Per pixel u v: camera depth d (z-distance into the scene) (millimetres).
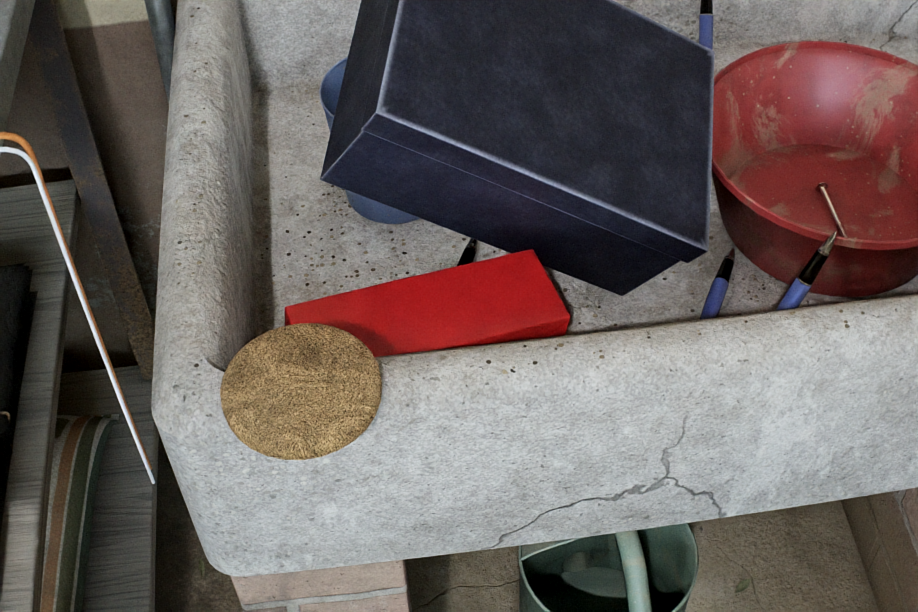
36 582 975
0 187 1343
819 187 1077
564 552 1408
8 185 1343
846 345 781
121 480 1425
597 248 946
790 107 1107
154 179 1368
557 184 870
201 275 827
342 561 889
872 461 883
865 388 808
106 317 1528
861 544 1456
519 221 925
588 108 912
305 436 717
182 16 1046
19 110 1267
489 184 885
